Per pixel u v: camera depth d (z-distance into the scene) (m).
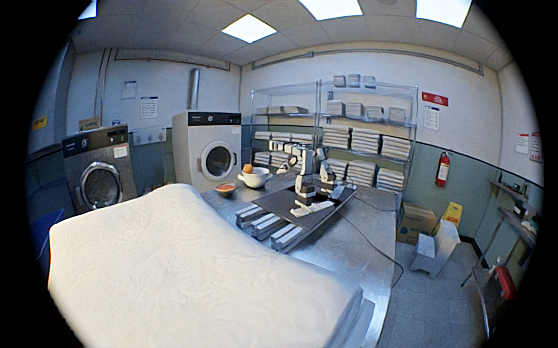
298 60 2.249
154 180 2.161
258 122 3.079
